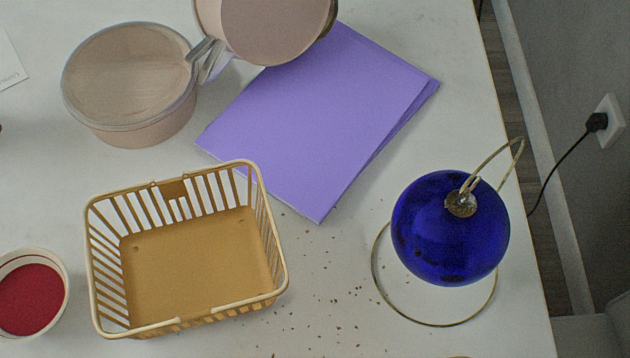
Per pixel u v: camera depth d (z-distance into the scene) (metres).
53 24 0.755
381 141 0.638
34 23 0.757
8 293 0.546
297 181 0.613
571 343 0.835
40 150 0.655
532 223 1.438
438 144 0.657
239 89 0.698
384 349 0.543
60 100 0.691
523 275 0.578
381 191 0.627
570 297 1.337
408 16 0.758
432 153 0.651
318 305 0.564
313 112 0.657
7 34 0.747
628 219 1.105
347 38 0.713
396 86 0.676
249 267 0.580
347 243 0.597
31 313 0.537
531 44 1.559
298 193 0.605
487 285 0.573
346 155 0.628
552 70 1.433
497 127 0.669
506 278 0.577
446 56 0.723
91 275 0.493
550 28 1.432
